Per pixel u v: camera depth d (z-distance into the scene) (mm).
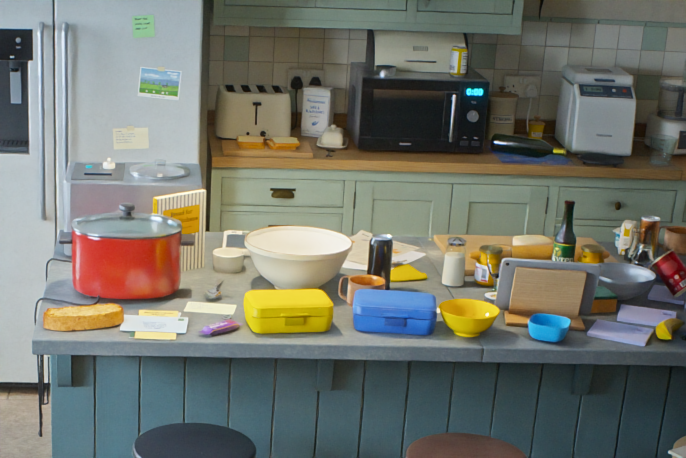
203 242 3959
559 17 5703
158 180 3975
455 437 3615
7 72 5100
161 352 3427
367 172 5364
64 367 3716
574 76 5499
